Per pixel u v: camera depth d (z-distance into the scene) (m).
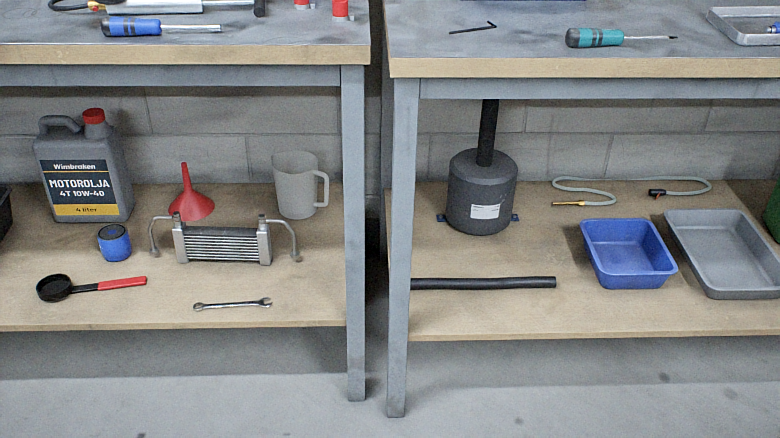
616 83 1.185
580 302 1.611
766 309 1.604
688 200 1.953
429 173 2.013
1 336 1.846
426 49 1.139
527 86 1.181
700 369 1.802
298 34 1.179
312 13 1.259
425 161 1.989
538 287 1.639
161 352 1.812
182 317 1.547
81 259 1.698
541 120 1.928
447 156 1.982
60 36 1.152
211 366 1.778
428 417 1.665
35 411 1.656
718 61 1.142
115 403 1.679
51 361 1.781
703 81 1.190
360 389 1.672
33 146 1.678
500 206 1.753
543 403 1.705
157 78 1.198
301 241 1.771
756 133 1.982
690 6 1.328
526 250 1.760
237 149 1.940
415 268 1.696
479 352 1.834
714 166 2.041
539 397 1.719
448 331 1.528
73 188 1.745
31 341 1.834
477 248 1.763
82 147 1.681
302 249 1.746
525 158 1.997
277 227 1.816
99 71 1.186
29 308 1.560
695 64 1.144
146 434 1.611
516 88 1.182
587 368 1.798
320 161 1.974
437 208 1.899
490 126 1.684
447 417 1.666
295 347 1.836
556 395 1.725
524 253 1.751
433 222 1.847
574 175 2.038
